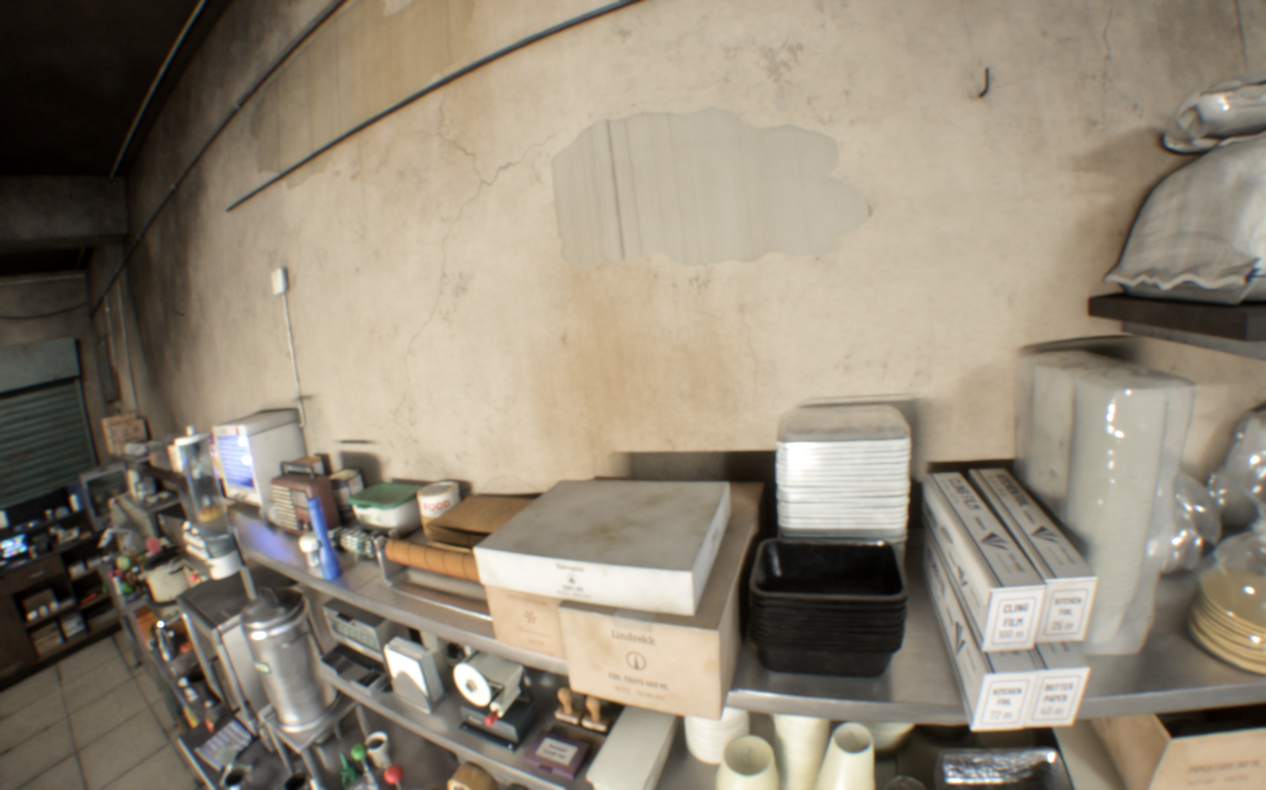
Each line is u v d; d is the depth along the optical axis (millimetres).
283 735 967
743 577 590
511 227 951
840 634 468
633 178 822
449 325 1072
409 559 838
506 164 928
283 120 1245
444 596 802
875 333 701
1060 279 549
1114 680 332
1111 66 437
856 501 591
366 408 1269
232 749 1046
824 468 604
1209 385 444
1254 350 258
